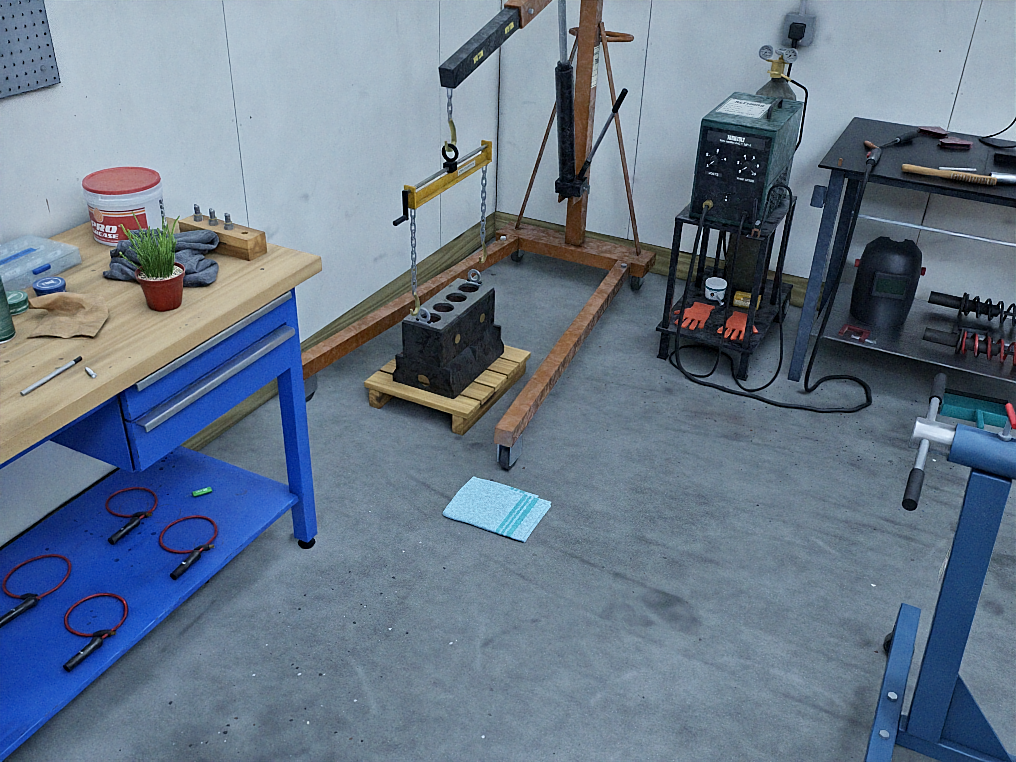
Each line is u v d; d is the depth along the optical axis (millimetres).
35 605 2310
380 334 3941
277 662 2454
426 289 3911
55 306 2083
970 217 3782
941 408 3543
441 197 4234
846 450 3338
